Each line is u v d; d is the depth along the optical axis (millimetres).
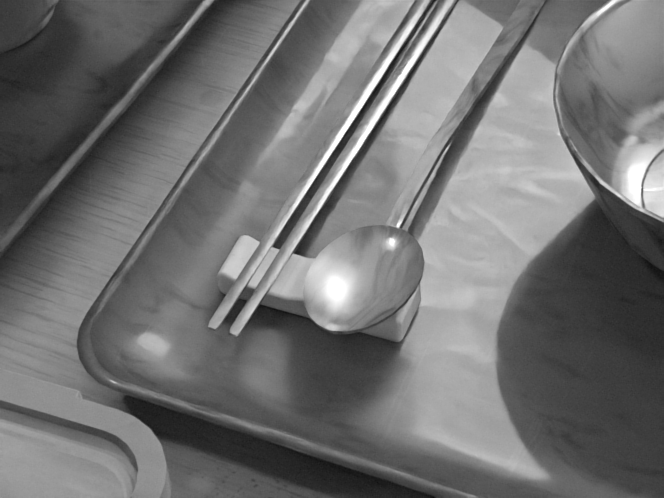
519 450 490
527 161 575
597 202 559
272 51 600
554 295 531
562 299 530
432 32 619
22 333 544
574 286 533
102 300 520
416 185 545
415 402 505
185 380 514
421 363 515
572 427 494
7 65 630
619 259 540
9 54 635
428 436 495
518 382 507
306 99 602
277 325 530
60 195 589
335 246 531
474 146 582
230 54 637
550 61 611
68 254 568
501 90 601
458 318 527
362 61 618
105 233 574
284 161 583
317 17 621
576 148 517
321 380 513
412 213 561
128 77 615
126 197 586
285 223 549
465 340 520
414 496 489
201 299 540
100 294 523
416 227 556
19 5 609
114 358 513
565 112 520
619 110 557
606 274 536
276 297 529
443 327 525
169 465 503
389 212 562
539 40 620
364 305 517
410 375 512
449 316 528
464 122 591
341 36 624
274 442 479
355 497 490
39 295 556
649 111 565
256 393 511
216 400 505
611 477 481
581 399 501
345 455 472
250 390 512
